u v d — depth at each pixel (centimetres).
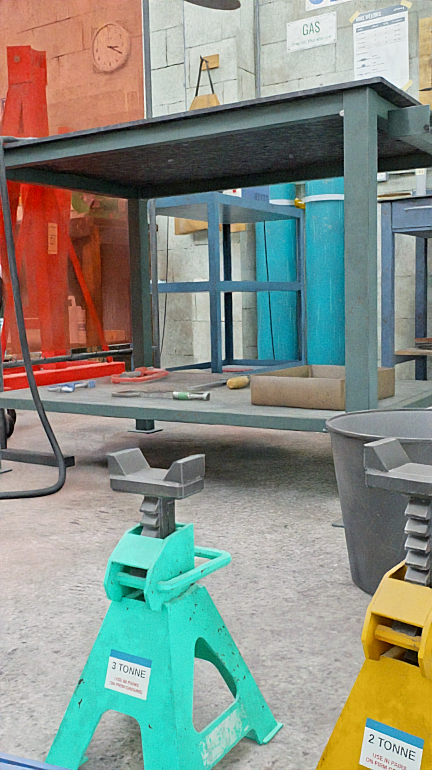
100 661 75.7
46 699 89.7
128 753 78.6
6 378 283.8
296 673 94.5
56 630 108.6
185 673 72.8
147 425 270.4
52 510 171.7
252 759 77.1
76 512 169.6
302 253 351.6
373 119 145.9
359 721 62.3
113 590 74.9
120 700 73.5
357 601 116.3
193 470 74.0
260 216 340.9
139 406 180.8
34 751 79.4
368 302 147.3
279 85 438.5
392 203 349.2
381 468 62.3
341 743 62.8
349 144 146.0
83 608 116.2
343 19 414.6
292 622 109.3
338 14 415.8
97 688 75.1
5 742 81.1
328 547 141.7
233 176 242.4
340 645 101.8
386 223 351.7
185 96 465.6
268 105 155.2
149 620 73.9
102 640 76.1
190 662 73.8
